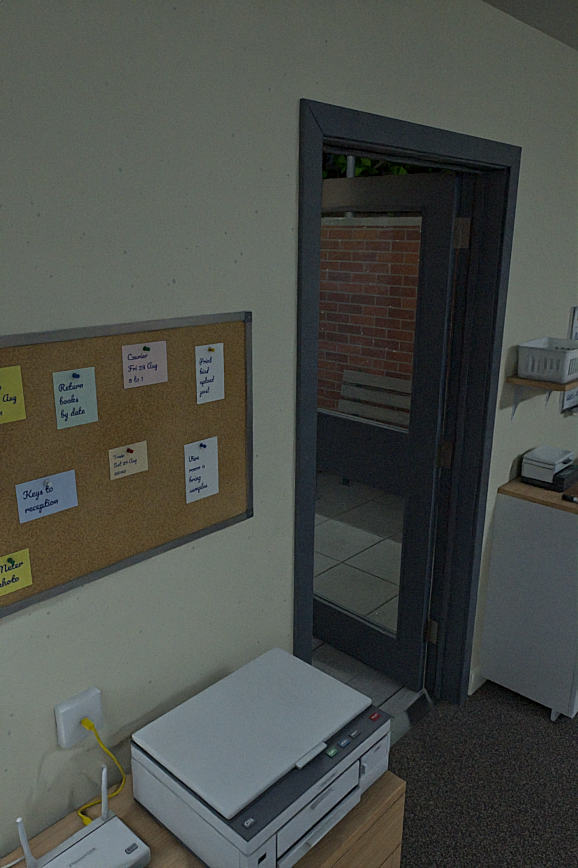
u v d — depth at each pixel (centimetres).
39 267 111.1
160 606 146.0
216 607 159.1
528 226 238.8
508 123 214.0
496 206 223.3
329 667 300.6
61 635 128.7
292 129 146.4
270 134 142.1
